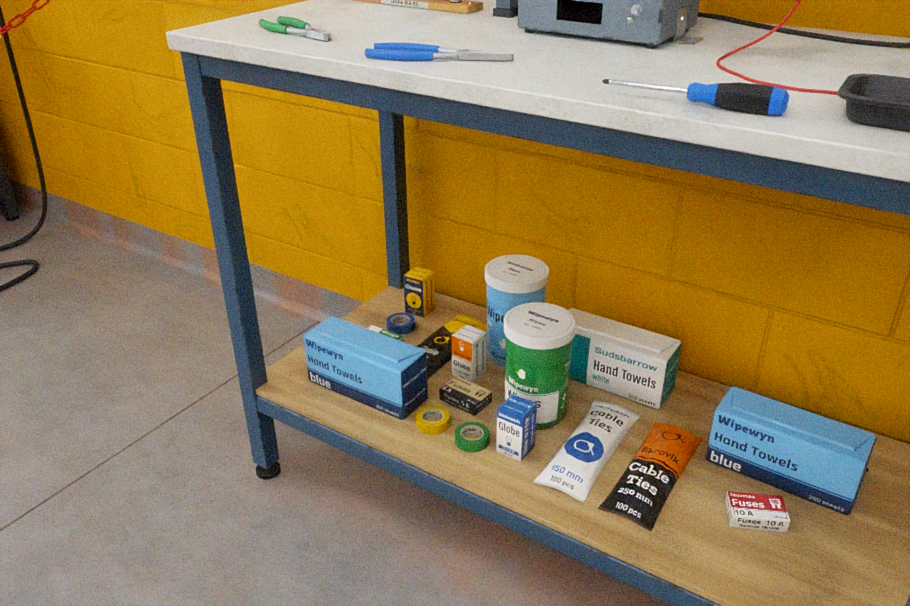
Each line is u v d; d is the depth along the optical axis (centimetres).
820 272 140.3
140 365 203.3
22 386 195.8
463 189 176.1
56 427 182.0
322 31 115.0
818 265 139.9
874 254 133.9
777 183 82.3
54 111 253.0
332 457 172.6
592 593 141.2
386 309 181.2
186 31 121.0
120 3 212.7
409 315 175.2
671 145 86.8
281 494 163.0
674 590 115.6
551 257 170.9
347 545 151.1
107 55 225.5
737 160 83.5
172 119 221.9
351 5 139.1
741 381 158.4
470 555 148.8
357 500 161.4
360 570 145.9
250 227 223.5
